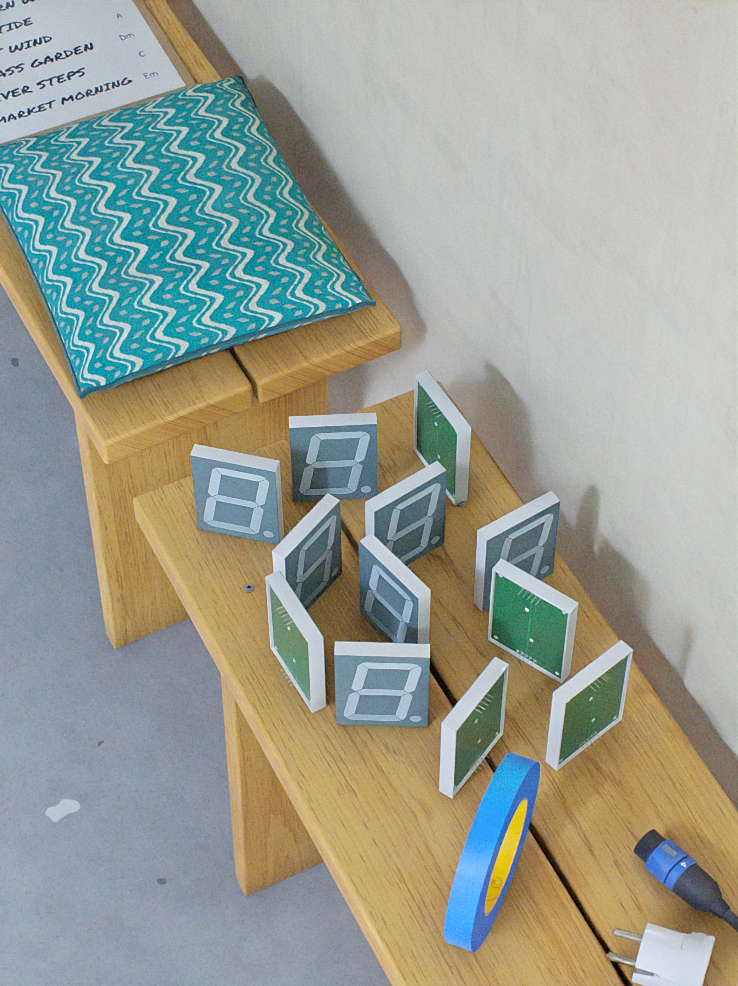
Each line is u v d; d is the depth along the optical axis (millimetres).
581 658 1581
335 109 1829
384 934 1445
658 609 1592
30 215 1800
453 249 1699
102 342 1709
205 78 1978
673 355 1410
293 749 1534
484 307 1685
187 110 1862
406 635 1558
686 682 1595
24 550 2195
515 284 1610
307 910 1943
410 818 1499
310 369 1767
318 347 1772
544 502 1558
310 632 1489
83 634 2131
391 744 1536
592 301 1495
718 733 1576
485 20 1484
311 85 1862
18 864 1974
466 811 1502
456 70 1562
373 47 1695
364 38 1706
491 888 1435
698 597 1518
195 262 1746
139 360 1711
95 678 2099
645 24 1279
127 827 1997
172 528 1657
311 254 1764
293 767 1525
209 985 1899
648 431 1491
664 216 1349
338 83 1798
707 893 1436
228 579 1627
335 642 1484
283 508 1669
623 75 1329
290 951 1918
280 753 1532
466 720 1457
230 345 1742
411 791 1512
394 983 1438
